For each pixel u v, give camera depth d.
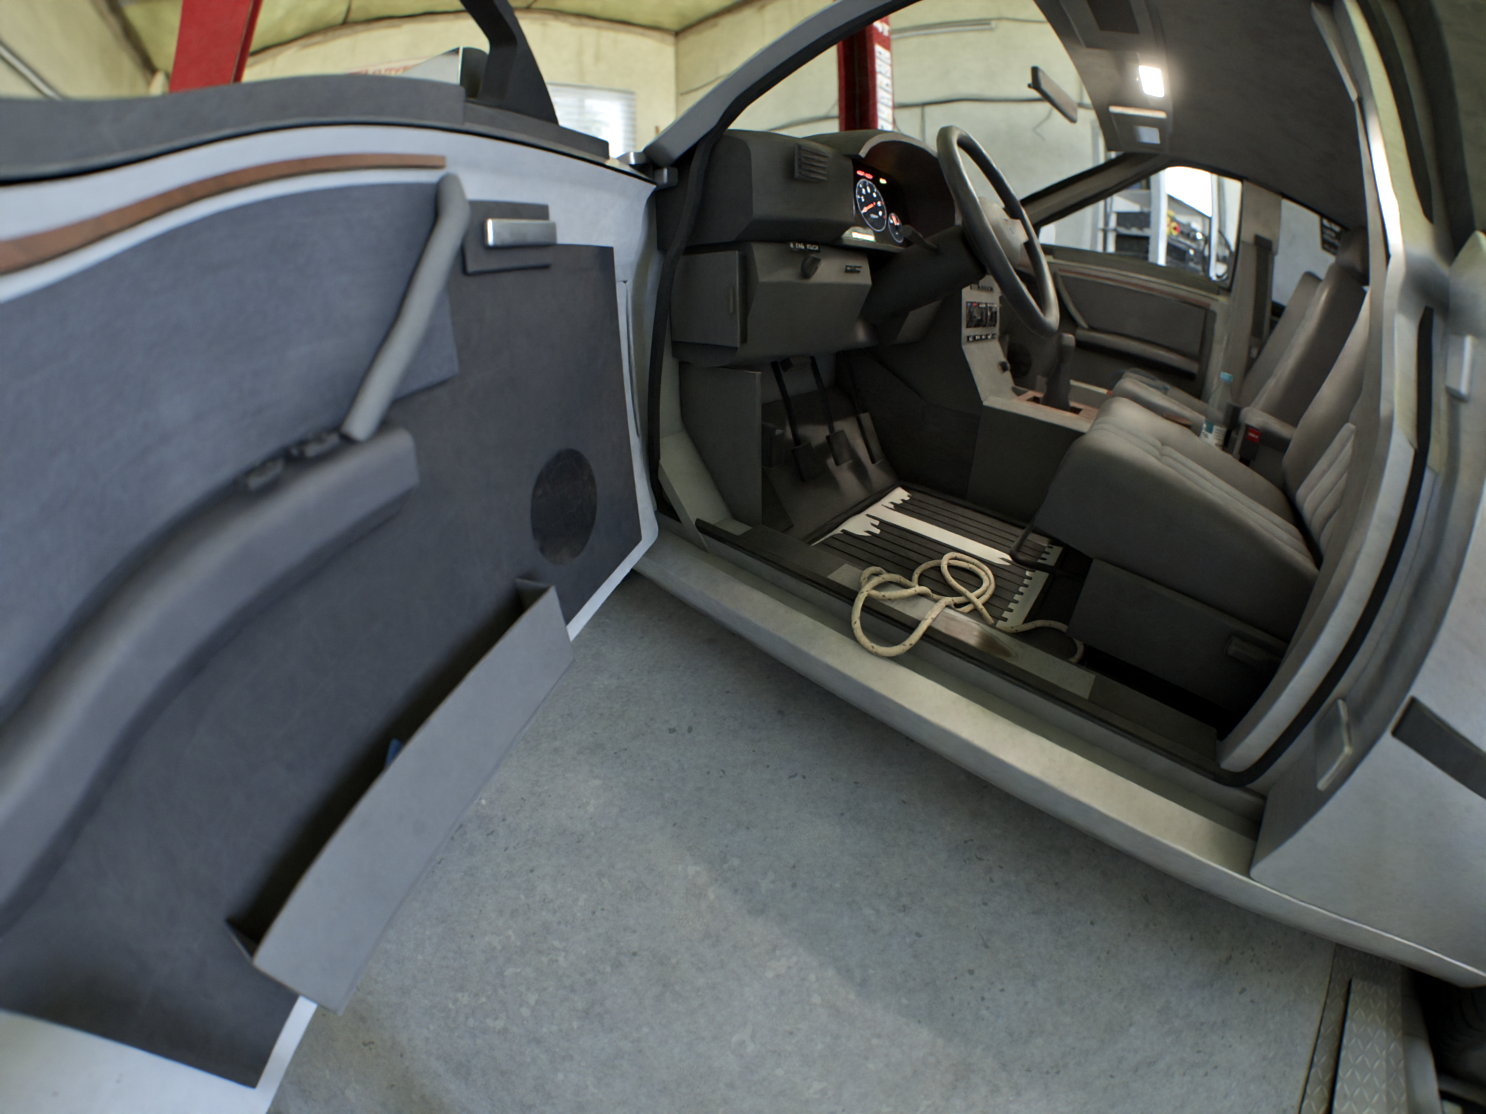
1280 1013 0.203
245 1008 0.107
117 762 0.078
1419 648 0.124
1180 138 0.710
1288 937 0.321
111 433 0.085
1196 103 0.493
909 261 0.735
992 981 0.473
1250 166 0.606
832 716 0.910
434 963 0.470
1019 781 0.496
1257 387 0.959
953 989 0.474
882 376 1.159
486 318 0.390
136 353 0.090
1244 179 0.687
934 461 1.181
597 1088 0.364
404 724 0.354
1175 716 0.470
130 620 0.098
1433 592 0.114
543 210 0.411
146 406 0.109
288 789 0.232
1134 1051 0.312
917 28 2.534
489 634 0.463
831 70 3.260
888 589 0.710
